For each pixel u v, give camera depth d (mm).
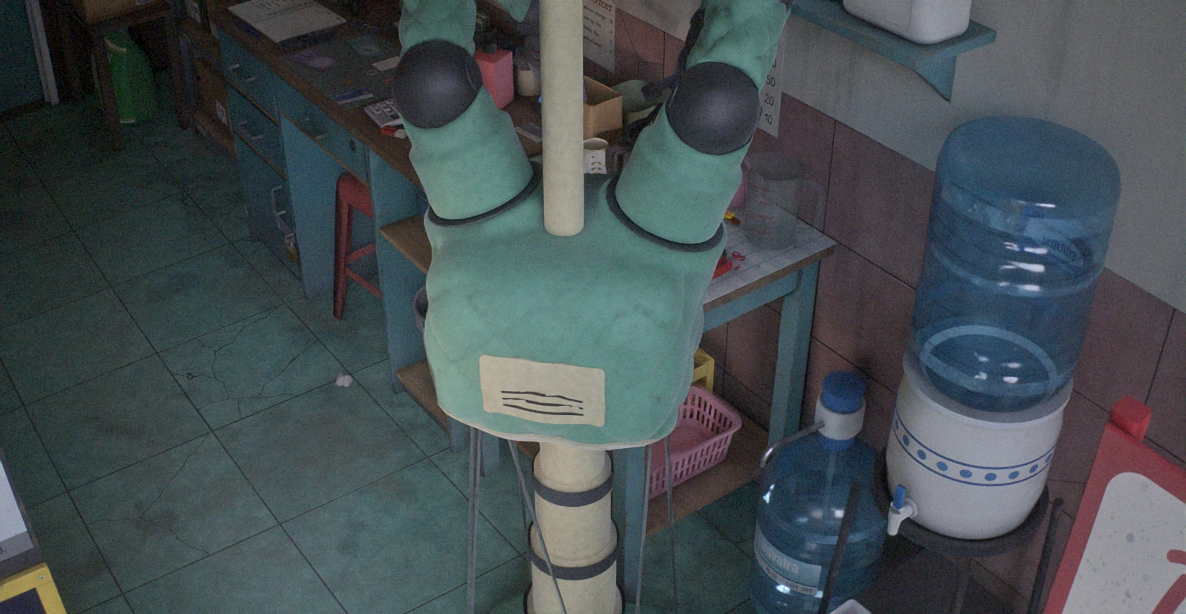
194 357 3414
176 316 3571
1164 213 1805
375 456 3088
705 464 2698
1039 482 1961
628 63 2831
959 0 1881
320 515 2920
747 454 2754
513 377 1654
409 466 3058
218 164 4299
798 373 2617
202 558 2804
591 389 1637
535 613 2123
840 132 2348
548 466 1921
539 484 1935
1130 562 738
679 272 1636
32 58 4668
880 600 2297
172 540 2847
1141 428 719
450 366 1690
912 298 2341
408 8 1697
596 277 1600
